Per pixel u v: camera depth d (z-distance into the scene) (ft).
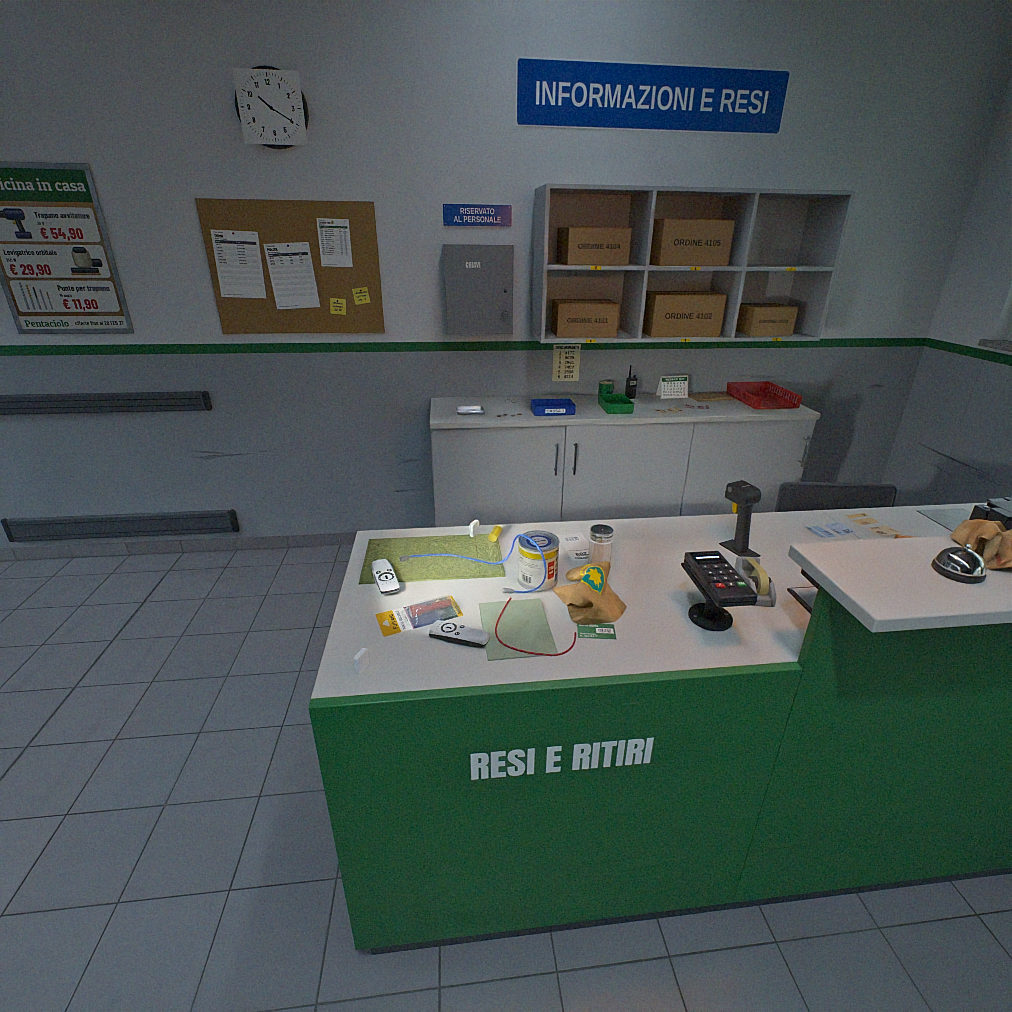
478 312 9.306
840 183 9.369
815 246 9.323
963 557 3.427
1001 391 9.346
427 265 9.161
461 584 4.692
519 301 9.571
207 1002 4.494
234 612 9.120
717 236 8.628
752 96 8.661
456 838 4.147
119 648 8.300
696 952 4.851
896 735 4.237
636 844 4.436
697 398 10.089
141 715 7.155
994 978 4.700
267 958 4.771
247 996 4.532
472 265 8.986
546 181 8.845
